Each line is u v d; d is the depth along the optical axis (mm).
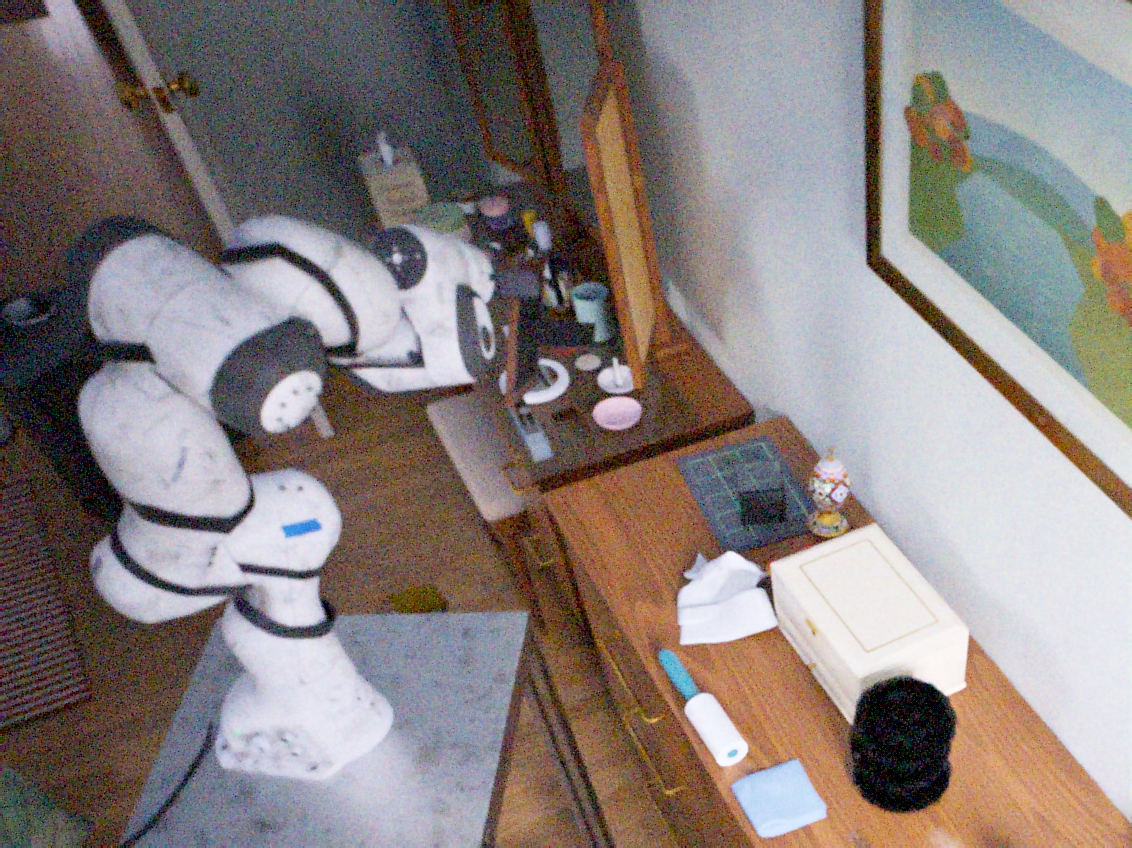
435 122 3543
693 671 1637
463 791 1452
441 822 1422
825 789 1518
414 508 3025
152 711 2572
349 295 1051
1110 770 1499
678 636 1678
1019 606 1534
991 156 1136
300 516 1236
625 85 1865
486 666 1583
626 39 1948
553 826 2426
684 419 2132
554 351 2238
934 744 1398
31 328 2698
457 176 3689
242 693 1416
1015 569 1499
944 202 1247
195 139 3237
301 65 3255
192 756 1468
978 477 1484
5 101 4339
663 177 2073
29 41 4667
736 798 1503
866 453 1777
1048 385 1217
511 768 2515
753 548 1800
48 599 2760
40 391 2610
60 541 2894
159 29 3032
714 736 1513
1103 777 1525
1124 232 1009
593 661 2719
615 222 1840
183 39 3073
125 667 2648
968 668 1662
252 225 991
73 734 2523
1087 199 1035
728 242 1922
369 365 1284
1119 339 1078
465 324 1314
